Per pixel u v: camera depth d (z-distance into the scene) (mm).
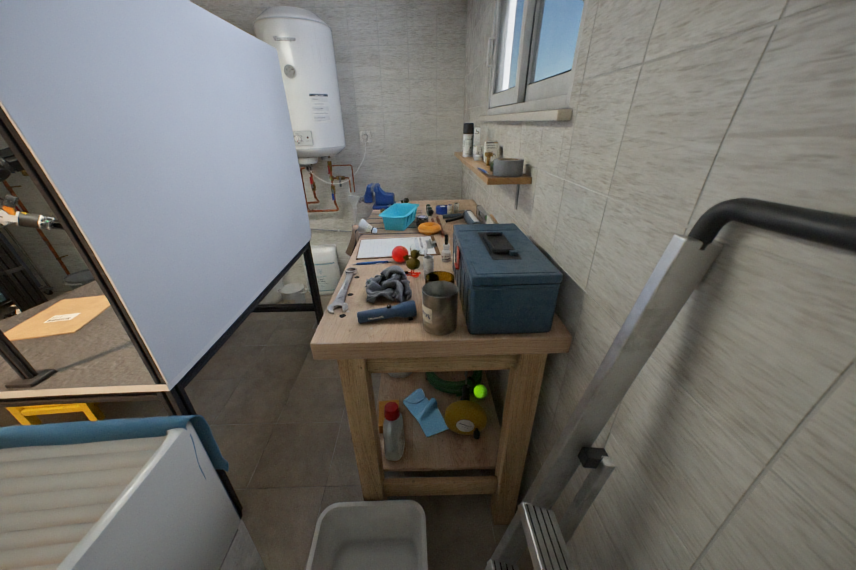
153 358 849
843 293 286
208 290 1062
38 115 627
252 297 1346
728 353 380
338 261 2966
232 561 688
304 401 1774
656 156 482
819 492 311
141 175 822
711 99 396
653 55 488
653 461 508
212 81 1108
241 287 1255
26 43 622
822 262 298
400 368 872
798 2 321
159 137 881
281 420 1663
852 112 282
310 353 2144
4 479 554
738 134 365
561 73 881
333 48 2023
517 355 855
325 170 2591
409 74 2290
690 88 425
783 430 332
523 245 863
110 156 748
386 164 2576
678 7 447
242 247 1266
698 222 377
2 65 589
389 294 919
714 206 364
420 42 2205
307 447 1520
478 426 1212
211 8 2122
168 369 893
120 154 771
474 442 1241
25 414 1619
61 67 670
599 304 648
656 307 417
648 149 498
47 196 654
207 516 611
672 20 456
